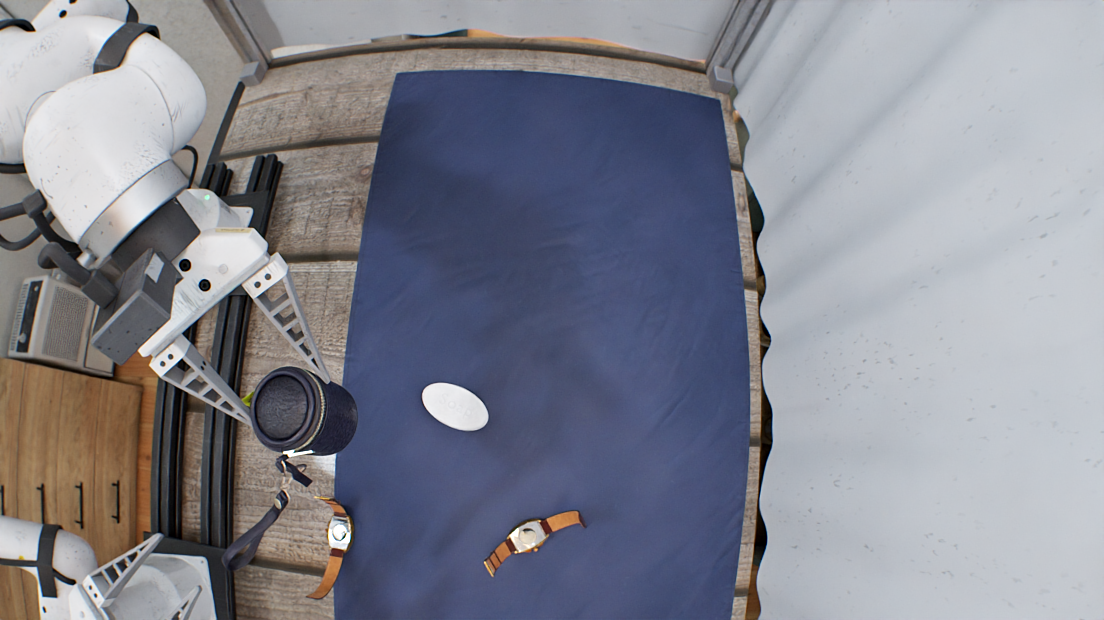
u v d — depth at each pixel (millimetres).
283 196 670
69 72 140
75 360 1294
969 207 245
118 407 1389
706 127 685
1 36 92
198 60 781
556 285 659
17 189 941
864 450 423
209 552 581
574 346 653
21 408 899
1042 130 140
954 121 237
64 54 130
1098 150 96
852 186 412
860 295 433
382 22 660
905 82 288
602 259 663
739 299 661
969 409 276
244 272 241
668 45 674
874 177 372
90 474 1236
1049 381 187
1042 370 195
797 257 566
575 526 635
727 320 658
